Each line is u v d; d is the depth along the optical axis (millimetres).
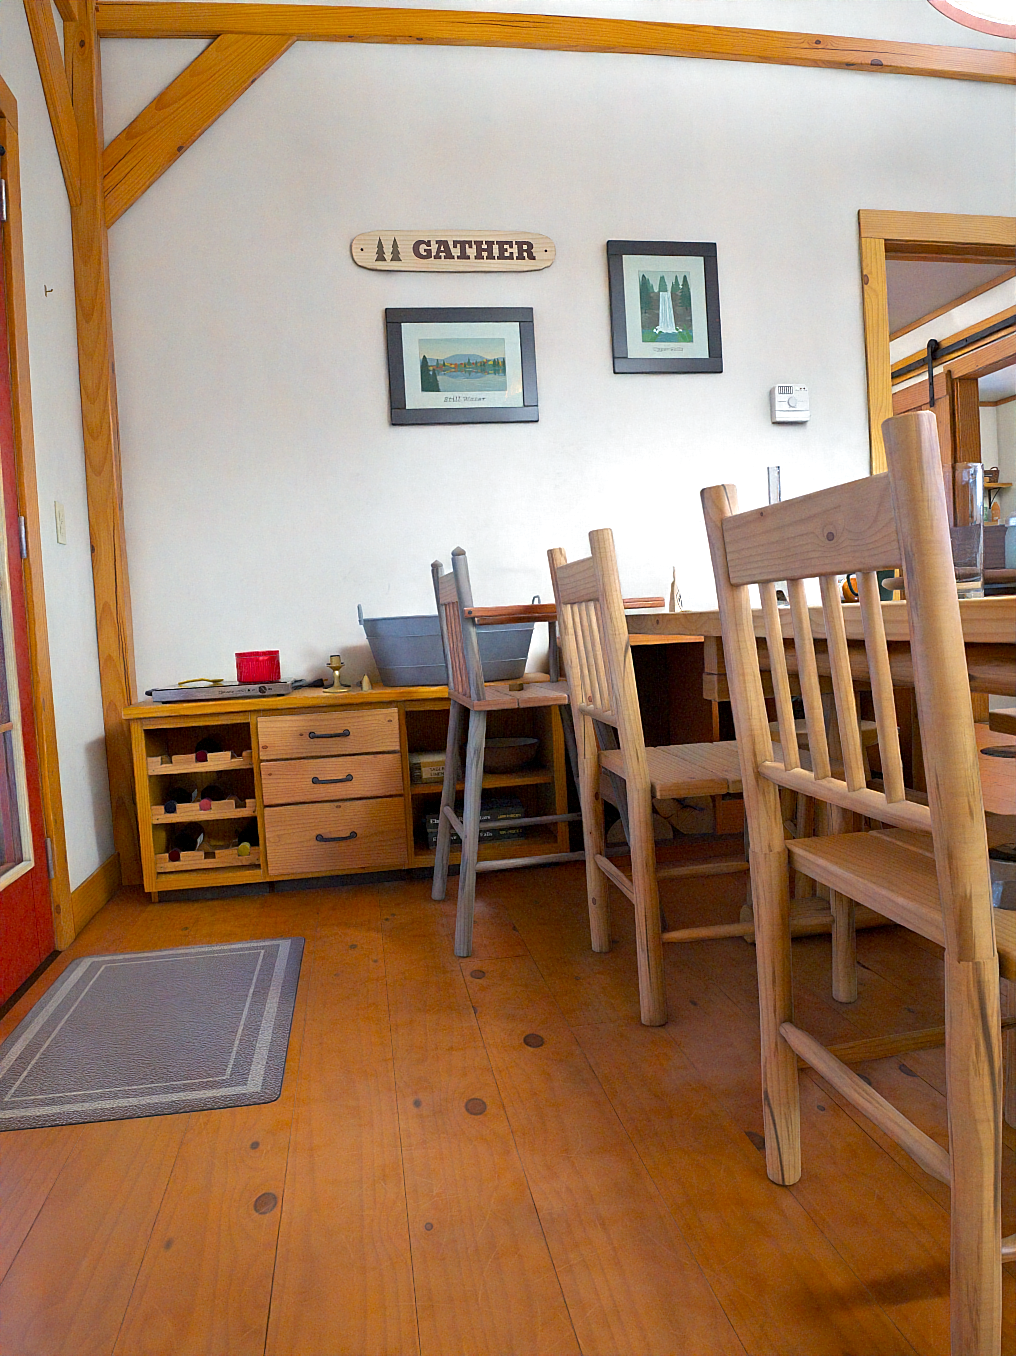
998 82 3332
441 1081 1542
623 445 3172
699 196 3173
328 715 2639
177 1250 1128
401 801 2685
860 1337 928
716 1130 1345
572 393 3134
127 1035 1759
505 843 2820
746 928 1729
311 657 3036
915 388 5672
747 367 3231
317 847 2652
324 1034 1746
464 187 3040
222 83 2866
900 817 854
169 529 2942
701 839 2832
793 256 3239
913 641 773
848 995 1747
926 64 3242
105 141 2848
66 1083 1569
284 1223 1177
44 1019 1848
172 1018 1832
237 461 2966
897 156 3287
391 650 2748
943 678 757
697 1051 1597
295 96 2936
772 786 1164
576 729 2074
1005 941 810
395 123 2993
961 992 784
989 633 978
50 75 2495
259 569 2995
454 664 2432
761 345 3236
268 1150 1353
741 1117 1375
